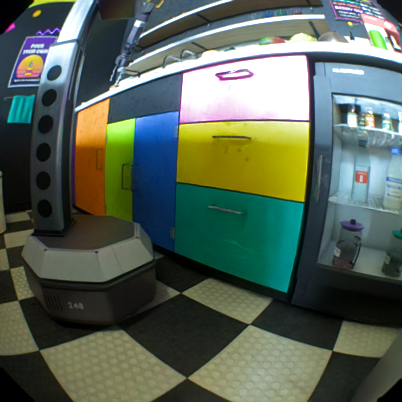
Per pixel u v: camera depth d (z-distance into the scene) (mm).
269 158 714
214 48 1440
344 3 734
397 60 351
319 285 680
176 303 781
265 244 757
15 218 1475
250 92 719
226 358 519
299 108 626
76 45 522
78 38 524
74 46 514
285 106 653
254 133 734
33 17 1026
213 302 802
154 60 1683
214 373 461
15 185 1628
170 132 967
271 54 632
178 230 1002
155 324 650
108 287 541
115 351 497
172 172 985
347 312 611
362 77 503
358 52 440
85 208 1628
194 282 942
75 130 1670
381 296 507
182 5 1566
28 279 567
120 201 1273
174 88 928
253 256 790
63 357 406
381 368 228
